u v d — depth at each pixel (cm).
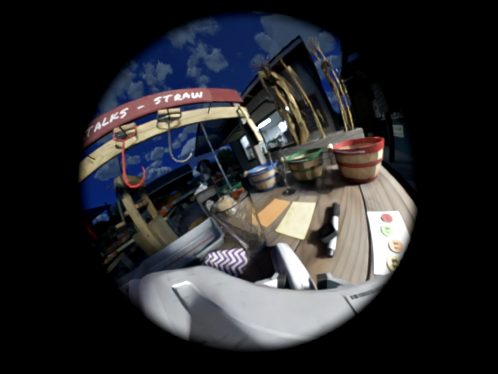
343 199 16.4
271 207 30.6
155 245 46.9
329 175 29.5
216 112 42.5
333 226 10.6
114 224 117.7
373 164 10.9
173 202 468.9
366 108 122.5
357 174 15.7
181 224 271.1
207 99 38.7
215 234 27.5
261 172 38.9
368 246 5.2
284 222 21.4
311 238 13.6
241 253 16.6
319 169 29.3
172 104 27.6
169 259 19.0
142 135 21.0
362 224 8.5
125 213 36.8
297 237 15.4
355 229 8.9
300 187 33.5
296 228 17.7
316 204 21.3
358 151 12.8
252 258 15.2
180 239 26.1
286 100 58.6
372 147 9.6
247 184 415.5
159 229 58.9
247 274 12.0
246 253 17.0
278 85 54.7
